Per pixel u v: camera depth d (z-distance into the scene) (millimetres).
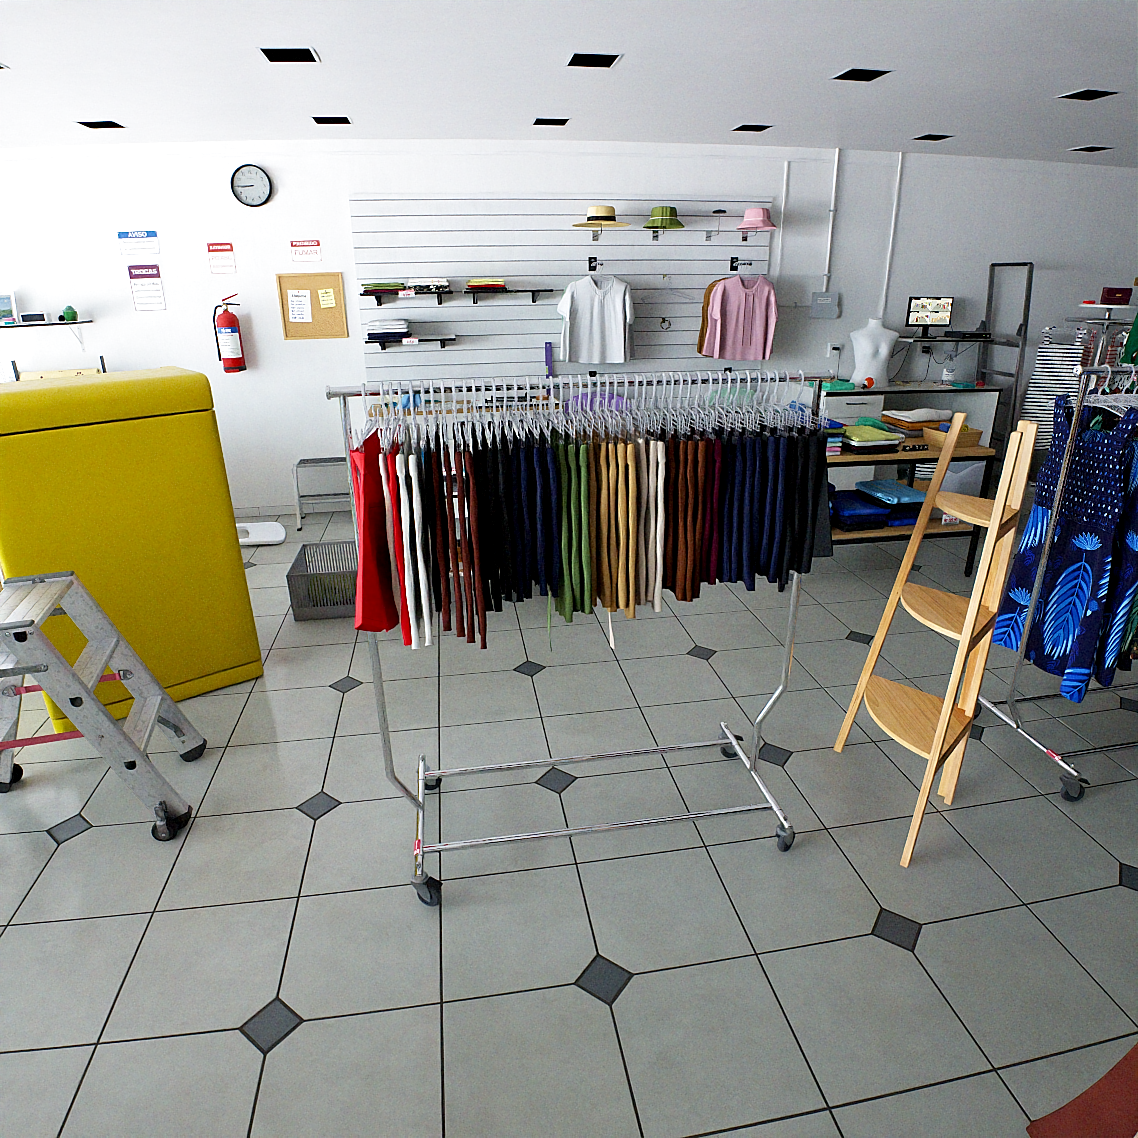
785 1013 1670
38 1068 1532
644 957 1825
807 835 2226
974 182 5381
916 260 5534
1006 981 1722
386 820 2316
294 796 2427
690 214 5134
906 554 2249
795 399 5710
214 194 4623
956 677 1934
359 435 5347
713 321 5230
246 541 4739
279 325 4983
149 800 2198
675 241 5186
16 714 2353
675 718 2847
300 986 1749
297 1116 1456
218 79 3186
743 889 2030
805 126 4404
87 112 3617
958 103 3745
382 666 3263
